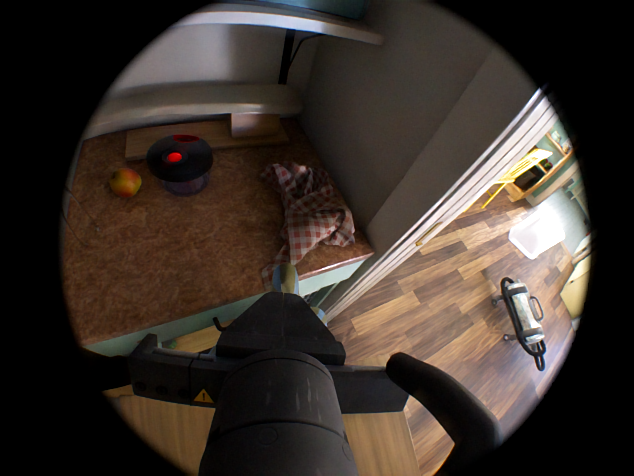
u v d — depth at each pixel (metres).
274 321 0.155
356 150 0.548
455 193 0.358
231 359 0.114
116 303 0.345
